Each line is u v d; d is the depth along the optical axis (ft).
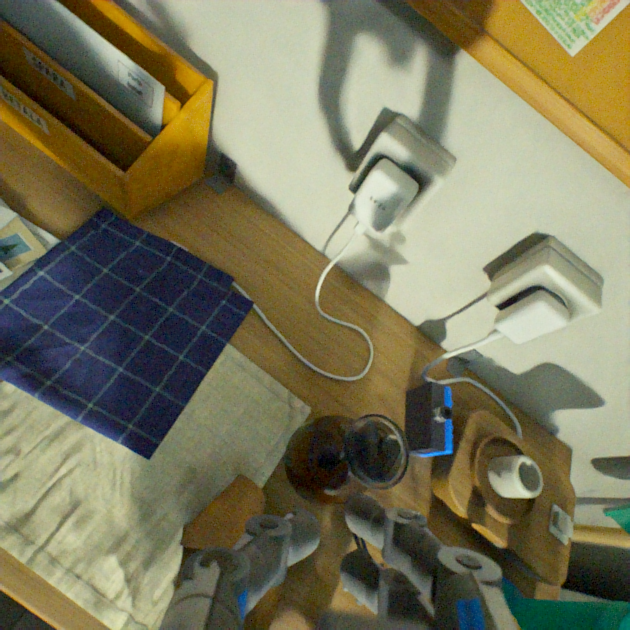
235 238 1.381
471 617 0.250
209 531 0.803
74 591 0.795
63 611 0.779
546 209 0.947
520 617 0.988
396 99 0.946
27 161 1.197
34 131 1.161
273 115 1.170
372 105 0.988
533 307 0.926
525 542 1.167
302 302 1.370
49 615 0.768
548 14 0.668
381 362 1.388
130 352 1.043
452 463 1.195
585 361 1.224
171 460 0.976
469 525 1.185
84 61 1.118
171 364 1.072
